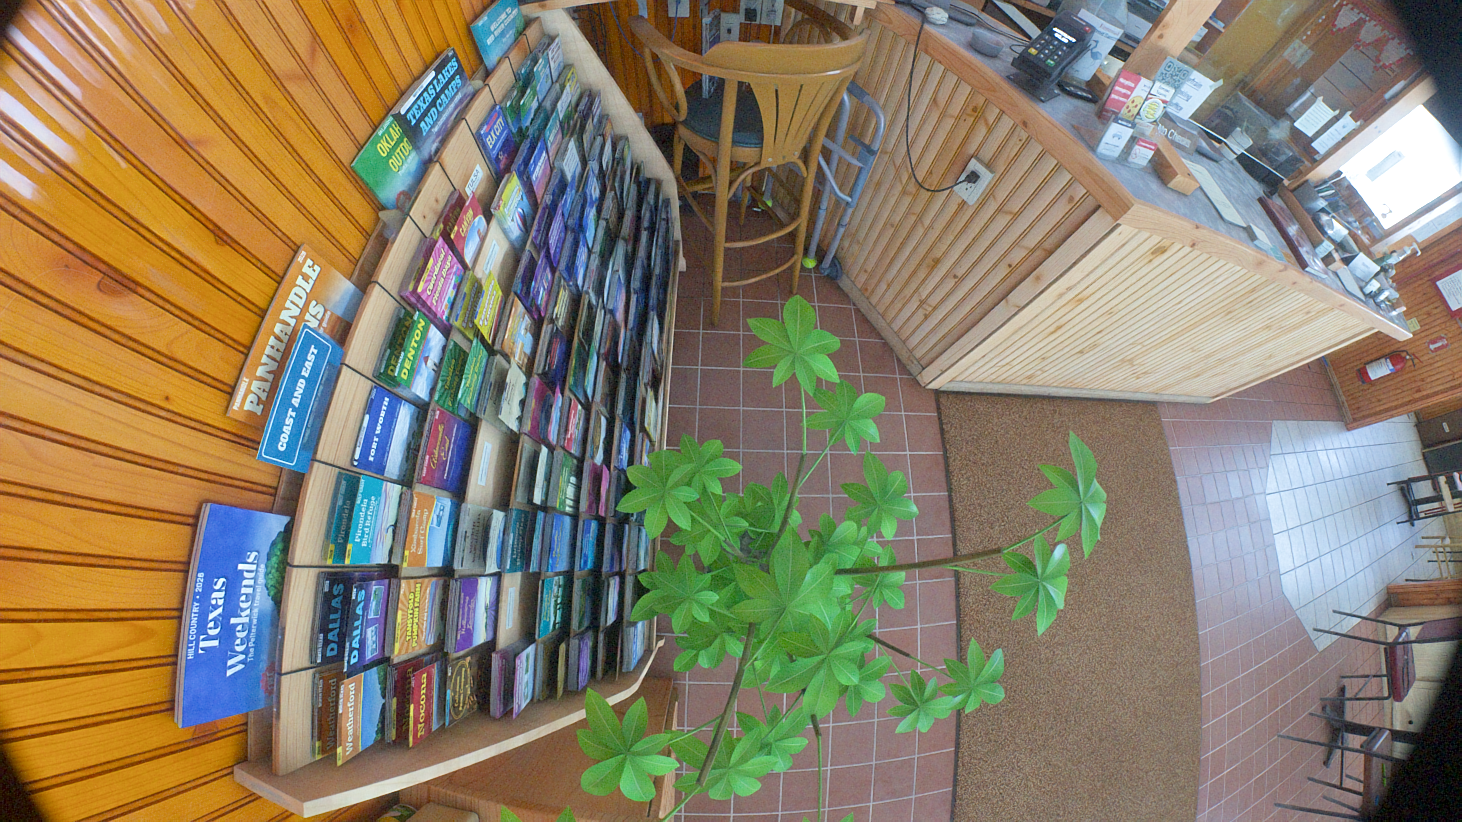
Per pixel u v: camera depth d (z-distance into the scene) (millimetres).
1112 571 1239
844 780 1010
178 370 221
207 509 234
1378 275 590
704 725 360
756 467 1403
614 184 1060
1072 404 1514
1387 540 1141
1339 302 536
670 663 1159
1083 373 1340
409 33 430
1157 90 451
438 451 515
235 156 243
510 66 658
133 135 144
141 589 169
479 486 589
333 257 400
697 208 1255
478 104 584
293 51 267
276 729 237
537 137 744
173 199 194
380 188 448
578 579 742
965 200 948
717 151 973
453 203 556
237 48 206
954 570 1271
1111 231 652
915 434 1458
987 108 761
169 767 143
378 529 403
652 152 1133
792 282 1605
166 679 170
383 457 450
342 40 323
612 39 1182
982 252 1008
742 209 1694
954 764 1010
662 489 592
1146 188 527
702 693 1126
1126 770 917
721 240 1214
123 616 149
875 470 644
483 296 573
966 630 1185
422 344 492
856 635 630
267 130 270
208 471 250
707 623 689
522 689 538
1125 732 982
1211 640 1088
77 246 124
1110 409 1510
